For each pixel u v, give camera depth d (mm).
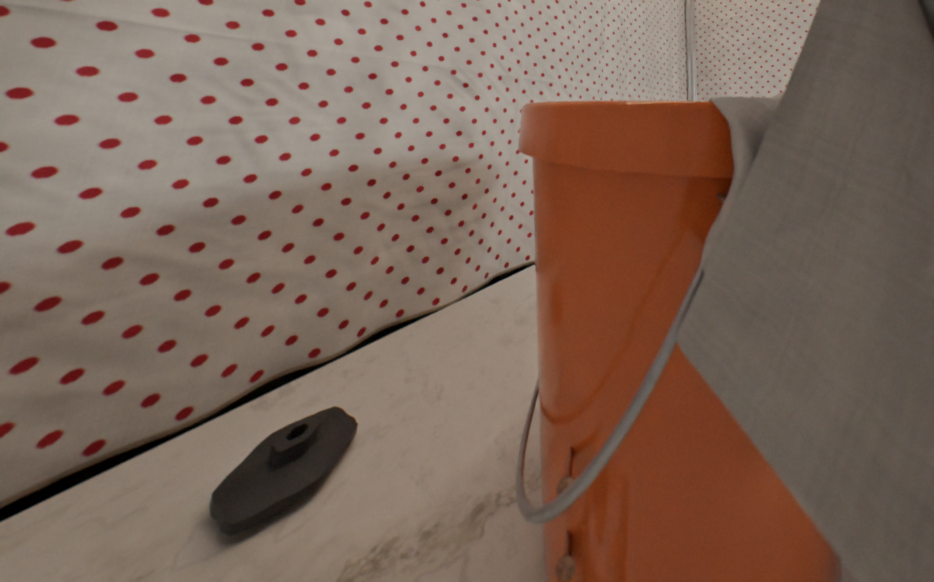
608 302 136
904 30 95
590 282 141
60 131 207
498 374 288
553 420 154
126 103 230
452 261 398
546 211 170
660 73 986
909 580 53
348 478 204
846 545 57
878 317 70
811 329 75
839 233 80
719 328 85
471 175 431
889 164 81
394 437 230
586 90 669
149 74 240
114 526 178
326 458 205
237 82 276
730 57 1087
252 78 283
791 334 76
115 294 221
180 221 246
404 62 381
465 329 347
